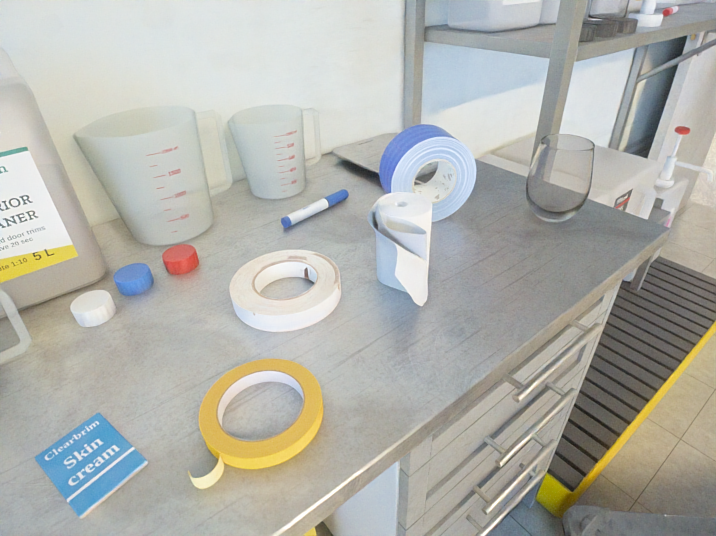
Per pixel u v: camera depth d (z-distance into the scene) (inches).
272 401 16.32
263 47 30.18
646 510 46.01
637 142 80.05
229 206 29.72
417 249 18.76
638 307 63.49
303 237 26.01
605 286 21.94
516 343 18.33
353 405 16.06
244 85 30.54
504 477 33.00
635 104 72.33
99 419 15.62
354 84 36.18
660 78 74.26
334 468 14.06
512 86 49.42
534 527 45.22
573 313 20.53
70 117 24.96
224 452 13.98
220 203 30.15
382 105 39.00
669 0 34.07
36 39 22.44
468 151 24.92
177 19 26.16
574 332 27.55
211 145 30.97
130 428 15.51
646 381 52.41
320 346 18.59
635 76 65.32
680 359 55.02
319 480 13.74
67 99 24.48
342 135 37.72
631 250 23.73
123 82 25.87
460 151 24.79
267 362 17.13
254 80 30.82
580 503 47.02
